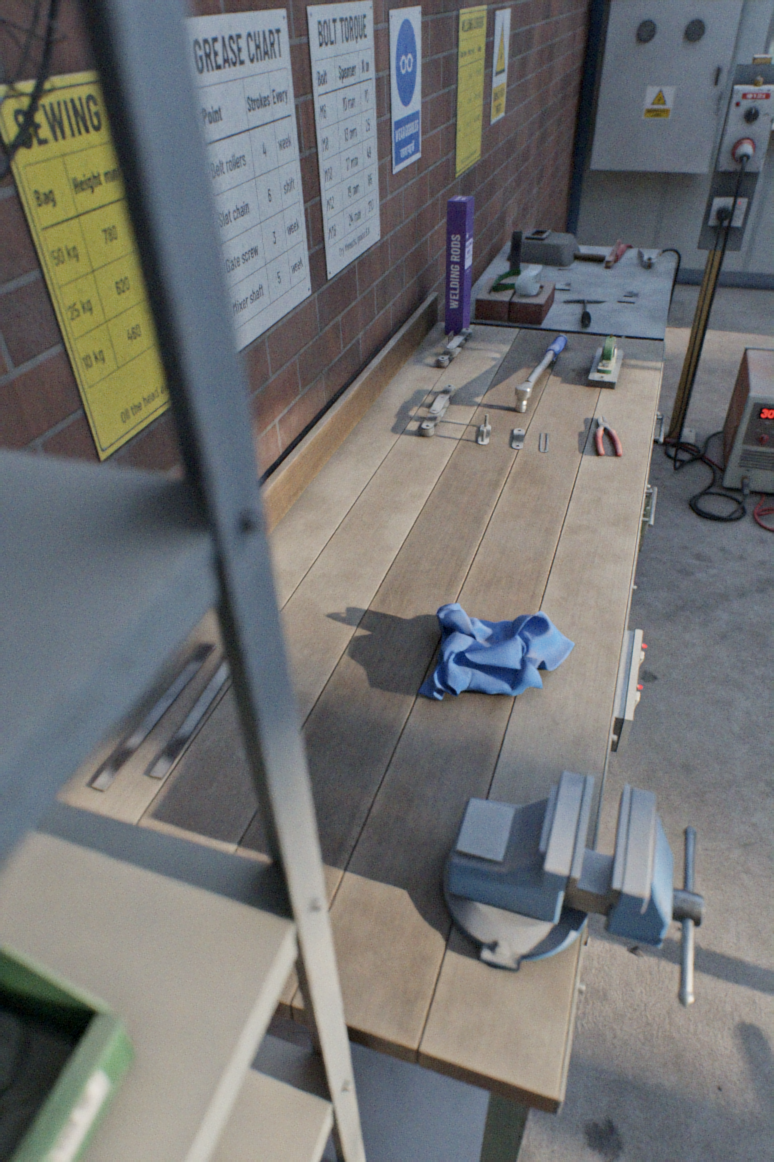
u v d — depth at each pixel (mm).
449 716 1100
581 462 1663
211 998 476
